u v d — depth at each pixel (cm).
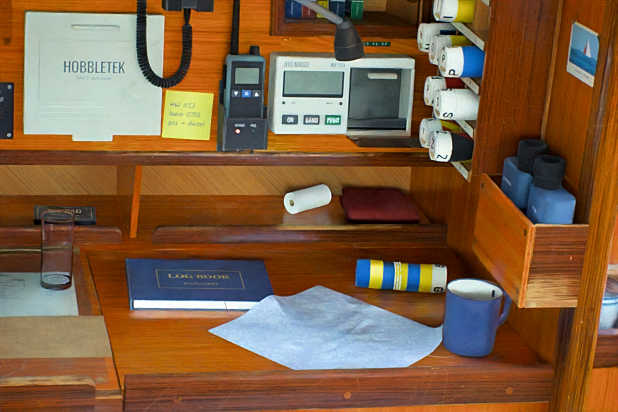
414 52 261.1
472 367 227.9
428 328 244.7
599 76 214.9
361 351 235.4
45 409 215.1
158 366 225.9
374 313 248.4
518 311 246.7
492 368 228.3
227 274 253.8
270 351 232.9
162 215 279.9
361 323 244.5
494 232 229.9
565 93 228.8
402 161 264.0
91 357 226.8
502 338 244.0
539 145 228.8
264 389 221.1
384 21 264.5
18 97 248.6
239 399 220.9
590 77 219.7
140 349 230.5
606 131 213.9
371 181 297.6
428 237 278.2
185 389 218.5
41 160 250.7
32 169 283.0
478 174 235.5
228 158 257.4
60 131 248.4
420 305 253.0
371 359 233.2
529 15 228.4
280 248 270.4
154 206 283.6
